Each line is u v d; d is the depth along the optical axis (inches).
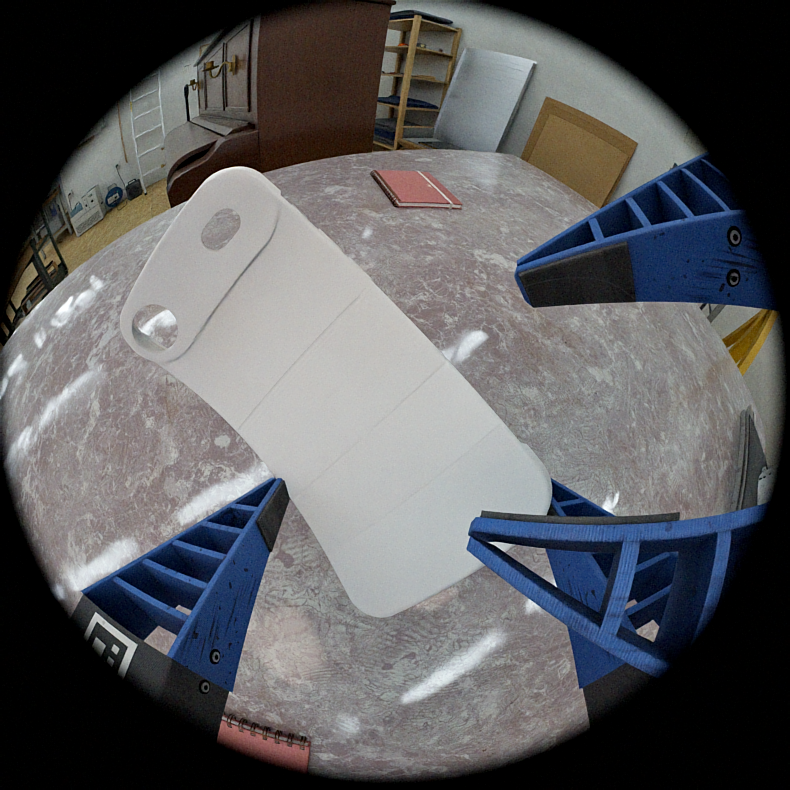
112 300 10.81
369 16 11.27
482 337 11.54
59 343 9.04
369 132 26.75
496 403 10.10
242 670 4.83
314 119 21.82
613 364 11.96
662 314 15.77
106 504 6.37
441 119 79.46
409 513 3.53
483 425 3.42
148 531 6.42
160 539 6.41
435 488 3.48
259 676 4.84
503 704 4.74
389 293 12.18
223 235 13.71
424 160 22.48
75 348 9.08
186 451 7.98
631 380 11.65
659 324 14.91
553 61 36.31
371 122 25.57
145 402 8.52
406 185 17.43
